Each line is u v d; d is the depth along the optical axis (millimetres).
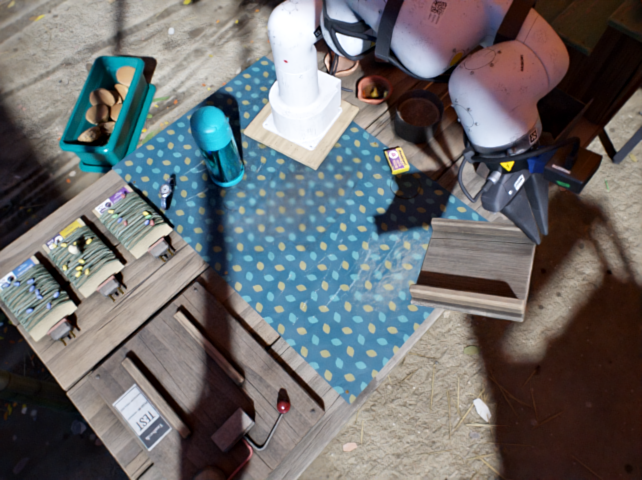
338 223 924
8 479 1466
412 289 652
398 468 1465
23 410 1553
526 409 1536
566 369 1589
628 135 2011
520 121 485
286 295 860
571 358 1605
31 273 858
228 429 718
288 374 783
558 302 1692
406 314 842
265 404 761
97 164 1958
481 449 1486
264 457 727
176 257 897
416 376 1586
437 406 1543
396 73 1094
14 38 2318
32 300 847
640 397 1547
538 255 1773
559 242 1796
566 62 477
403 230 915
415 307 847
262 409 758
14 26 2355
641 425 1510
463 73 476
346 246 902
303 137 982
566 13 960
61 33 2329
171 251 902
